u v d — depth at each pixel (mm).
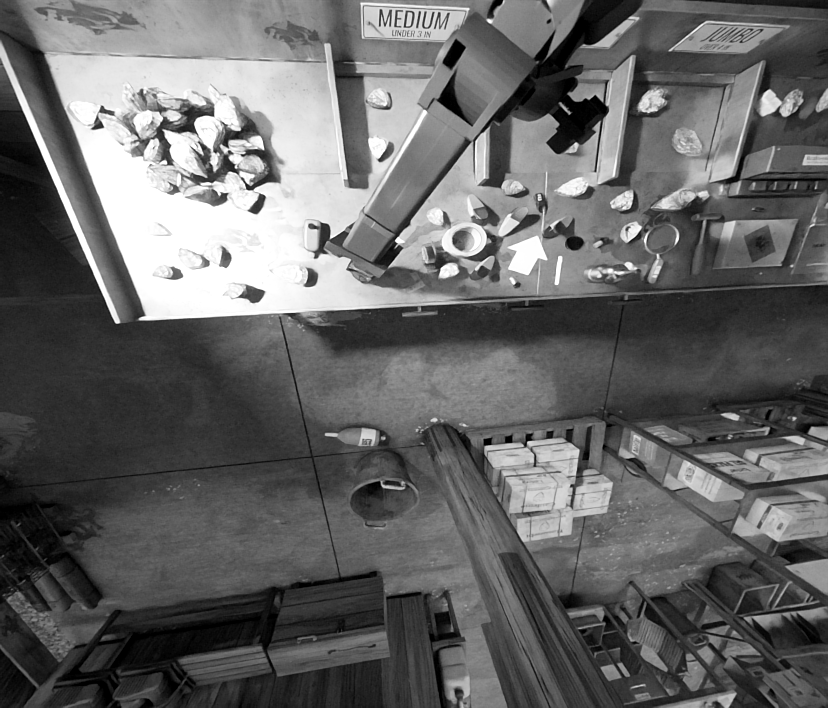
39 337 1557
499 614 922
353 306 807
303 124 671
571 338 1947
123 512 1977
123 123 596
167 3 497
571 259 854
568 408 2137
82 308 1535
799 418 2465
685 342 2068
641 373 2112
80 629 2282
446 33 580
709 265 915
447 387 1957
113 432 1781
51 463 1800
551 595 940
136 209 687
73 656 2252
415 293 833
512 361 1951
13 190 1340
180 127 614
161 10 509
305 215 734
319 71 643
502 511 1290
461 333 1840
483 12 540
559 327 1909
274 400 1838
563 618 874
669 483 1812
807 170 765
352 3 512
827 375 2339
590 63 682
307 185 713
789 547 3104
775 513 1325
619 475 2433
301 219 736
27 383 1627
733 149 765
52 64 589
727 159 780
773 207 876
